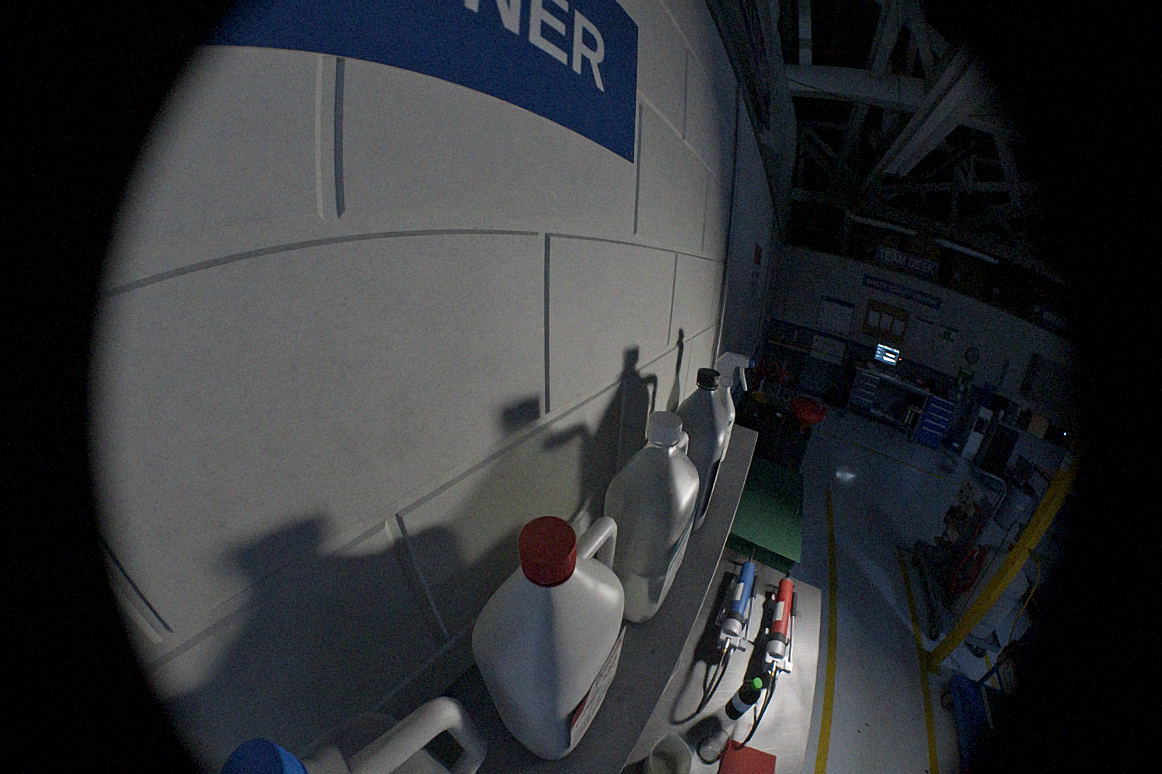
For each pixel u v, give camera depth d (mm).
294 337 142
